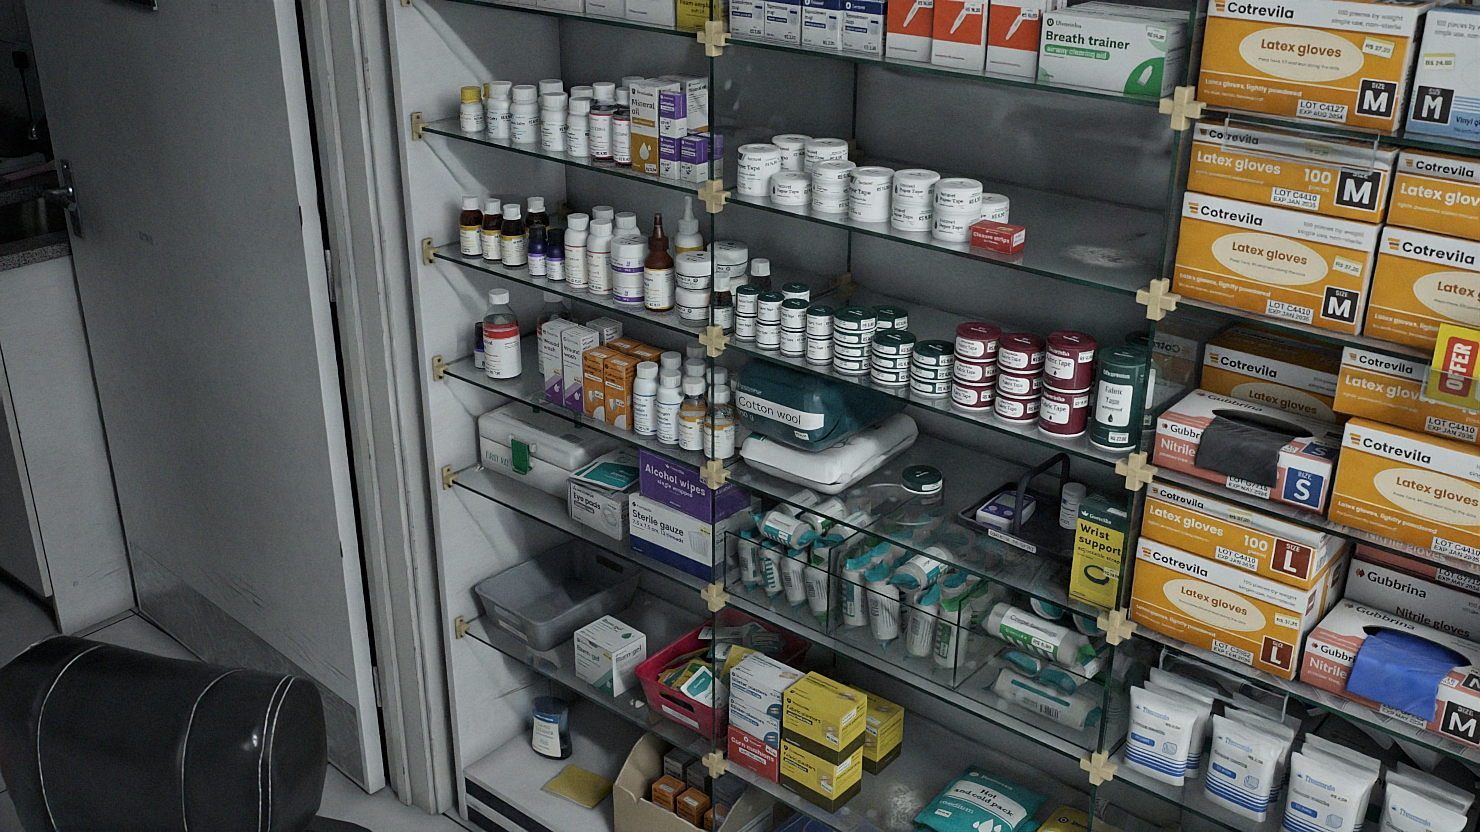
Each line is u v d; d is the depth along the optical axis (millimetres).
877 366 1824
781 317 1909
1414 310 1384
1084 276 1927
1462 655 1529
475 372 2474
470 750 2717
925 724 2367
